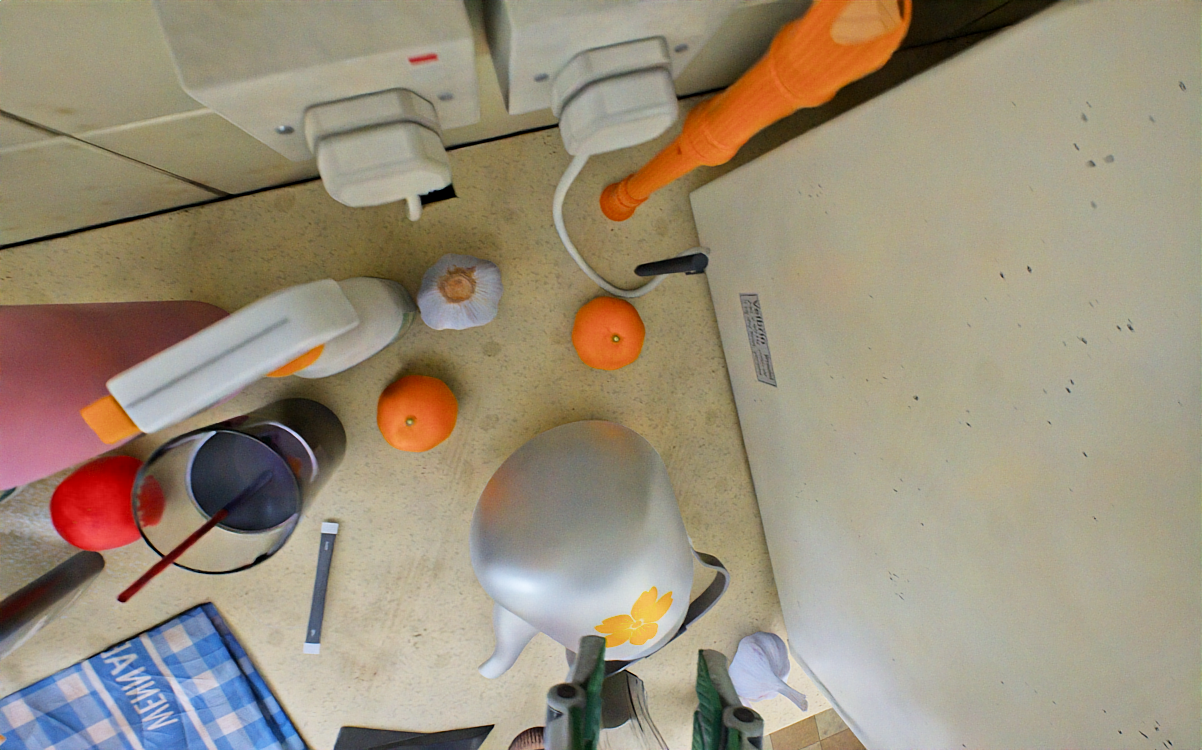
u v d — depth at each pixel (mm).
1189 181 134
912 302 236
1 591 400
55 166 273
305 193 407
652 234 461
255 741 440
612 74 204
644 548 318
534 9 170
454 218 429
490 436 455
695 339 479
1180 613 165
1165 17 130
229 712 434
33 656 409
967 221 198
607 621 330
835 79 158
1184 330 144
